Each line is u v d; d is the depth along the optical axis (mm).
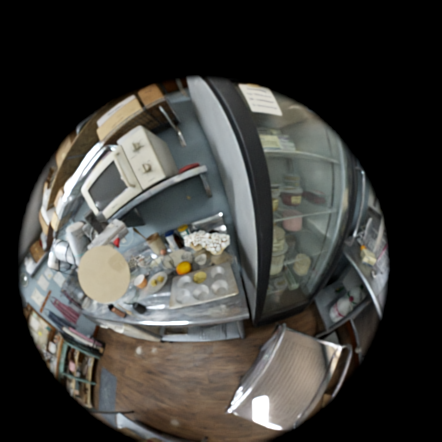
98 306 733
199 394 661
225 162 362
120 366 1002
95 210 416
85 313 741
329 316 516
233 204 594
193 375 842
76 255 271
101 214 270
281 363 231
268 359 222
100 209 427
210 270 543
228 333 895
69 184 283
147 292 639
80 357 931
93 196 365
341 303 396
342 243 282
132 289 717
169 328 1102
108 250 207
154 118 251
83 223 259
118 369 959
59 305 908
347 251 310
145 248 1061
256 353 833
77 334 921
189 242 688
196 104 175
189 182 707
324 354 159
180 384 779
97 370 896
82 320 1370
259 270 420
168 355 1076
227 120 127
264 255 357
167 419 406
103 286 208
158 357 1075
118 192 387
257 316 747
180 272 599
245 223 455
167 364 989
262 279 444
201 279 564
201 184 719
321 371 121
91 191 341
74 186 334
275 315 778
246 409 147
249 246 512
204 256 662
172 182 374
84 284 174
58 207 367
